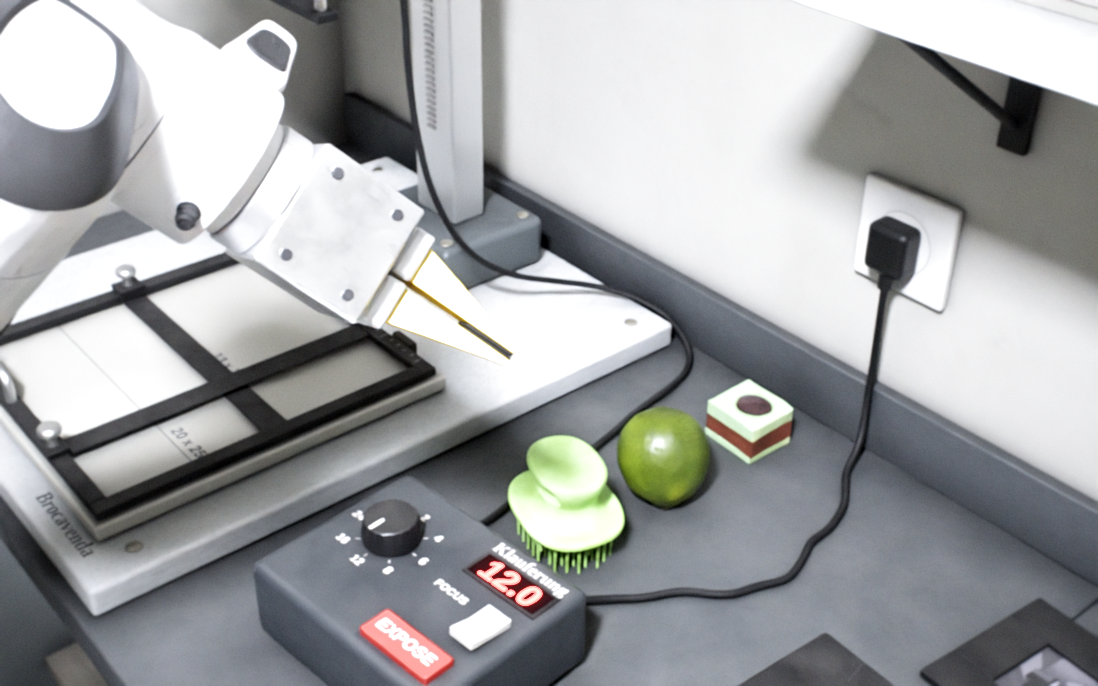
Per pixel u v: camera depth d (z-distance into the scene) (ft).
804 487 3.546
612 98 4.103
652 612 3.151
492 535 3.047
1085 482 3.226
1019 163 3.077
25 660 5.278
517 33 4.361
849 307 3.631
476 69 4.036
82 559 3.167
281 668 2.993
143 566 3.150
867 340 3.620
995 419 3.373
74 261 4.359
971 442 3.393
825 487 3.547
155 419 3.501
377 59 5.078
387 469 3.533
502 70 4.490
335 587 2.901
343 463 3.482
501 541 3.031
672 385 3.896
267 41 2.251
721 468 3.611
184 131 1.995
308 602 2.864
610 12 3.981
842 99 3.414
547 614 2.840
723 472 3.596
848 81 3.380
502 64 4.479
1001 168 3.118
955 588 3.228
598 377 3.948
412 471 3.588
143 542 3.219
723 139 3.791
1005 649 3.033
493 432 3.738
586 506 3.216
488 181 4.677
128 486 3.313
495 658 2.739
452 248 4.118
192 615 3.130
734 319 3.926
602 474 3.205
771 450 3.666
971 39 2.149
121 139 1.805
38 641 5.281
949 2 2.216
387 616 2.801
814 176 3.573
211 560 3.268
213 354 3.811
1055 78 2.058
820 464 3.629
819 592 3.212
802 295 3.754
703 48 3.734
